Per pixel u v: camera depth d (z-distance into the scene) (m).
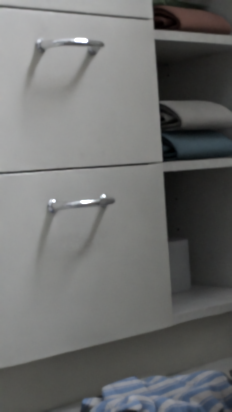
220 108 1.550
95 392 1.336
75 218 1.255
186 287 1.679
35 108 1.211
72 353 1.308
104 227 1.291
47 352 1.217
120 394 1.122
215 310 1.478
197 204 1.726
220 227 1.683
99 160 1.287
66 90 1.248
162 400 1.077
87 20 1.277
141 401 1.084
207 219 1.708
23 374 1.248
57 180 1.234
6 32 1.181
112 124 1.306
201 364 1.495
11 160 1.183
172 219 1.783
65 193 1.243
